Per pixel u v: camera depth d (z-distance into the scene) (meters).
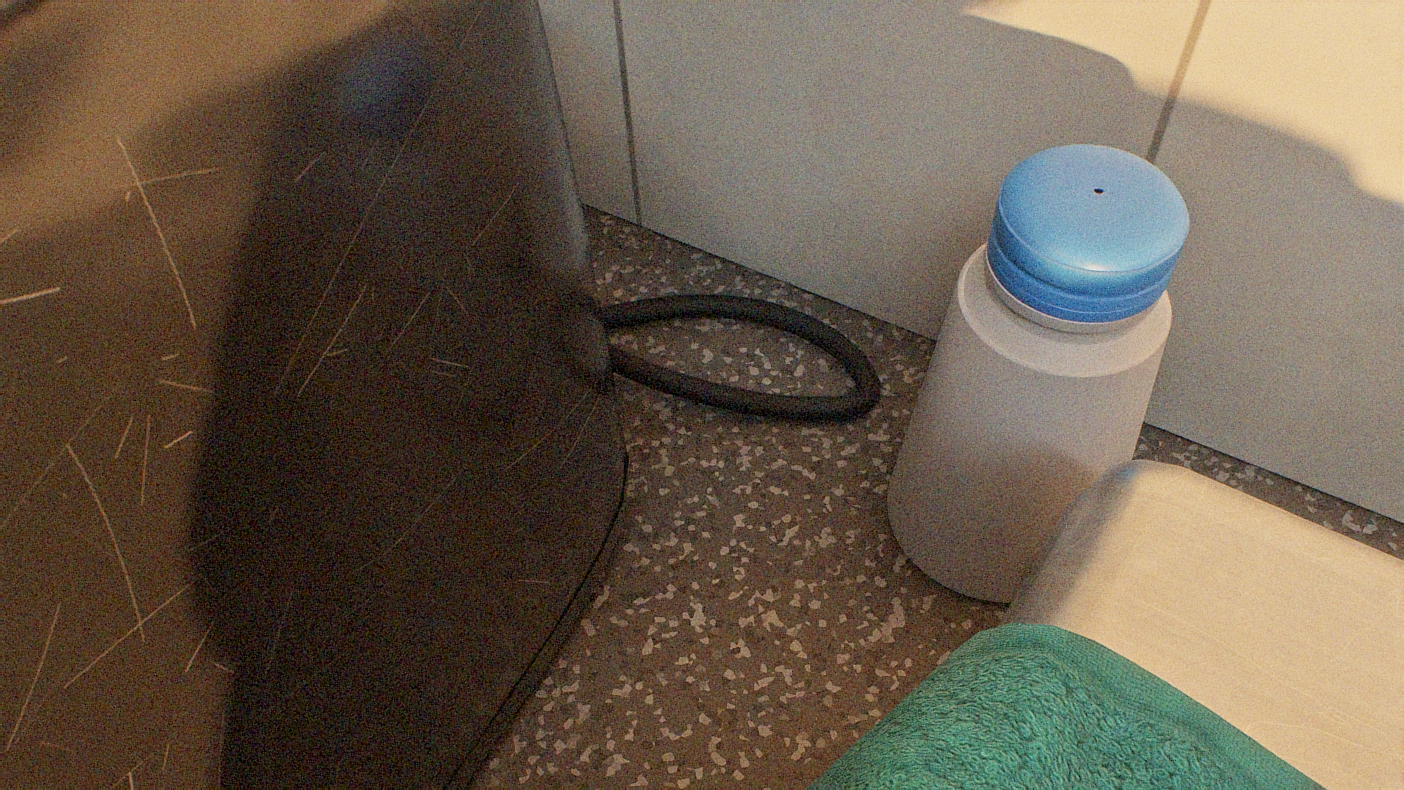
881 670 0.291
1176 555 0.185
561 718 0.281
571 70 0.338
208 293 0.140
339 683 0.198
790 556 0.309
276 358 0.154
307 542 0.175
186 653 0.160
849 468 0.326
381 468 0.185
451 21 0.164
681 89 0.324
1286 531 0.190
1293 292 0.281
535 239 0.206
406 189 0.166
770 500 0.319
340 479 0.176
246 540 0.162
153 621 0.152
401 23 0.155
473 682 0.245
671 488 0.320
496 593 0.239
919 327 0.351
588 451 0.260
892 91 0.291
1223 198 0.271
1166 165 0.271
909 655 0.293
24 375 0.122
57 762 0.146
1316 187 0.258
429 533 0.206
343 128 0.151
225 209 0.138
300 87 0.142
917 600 0.302
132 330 0.132
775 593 0.302
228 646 0.167
